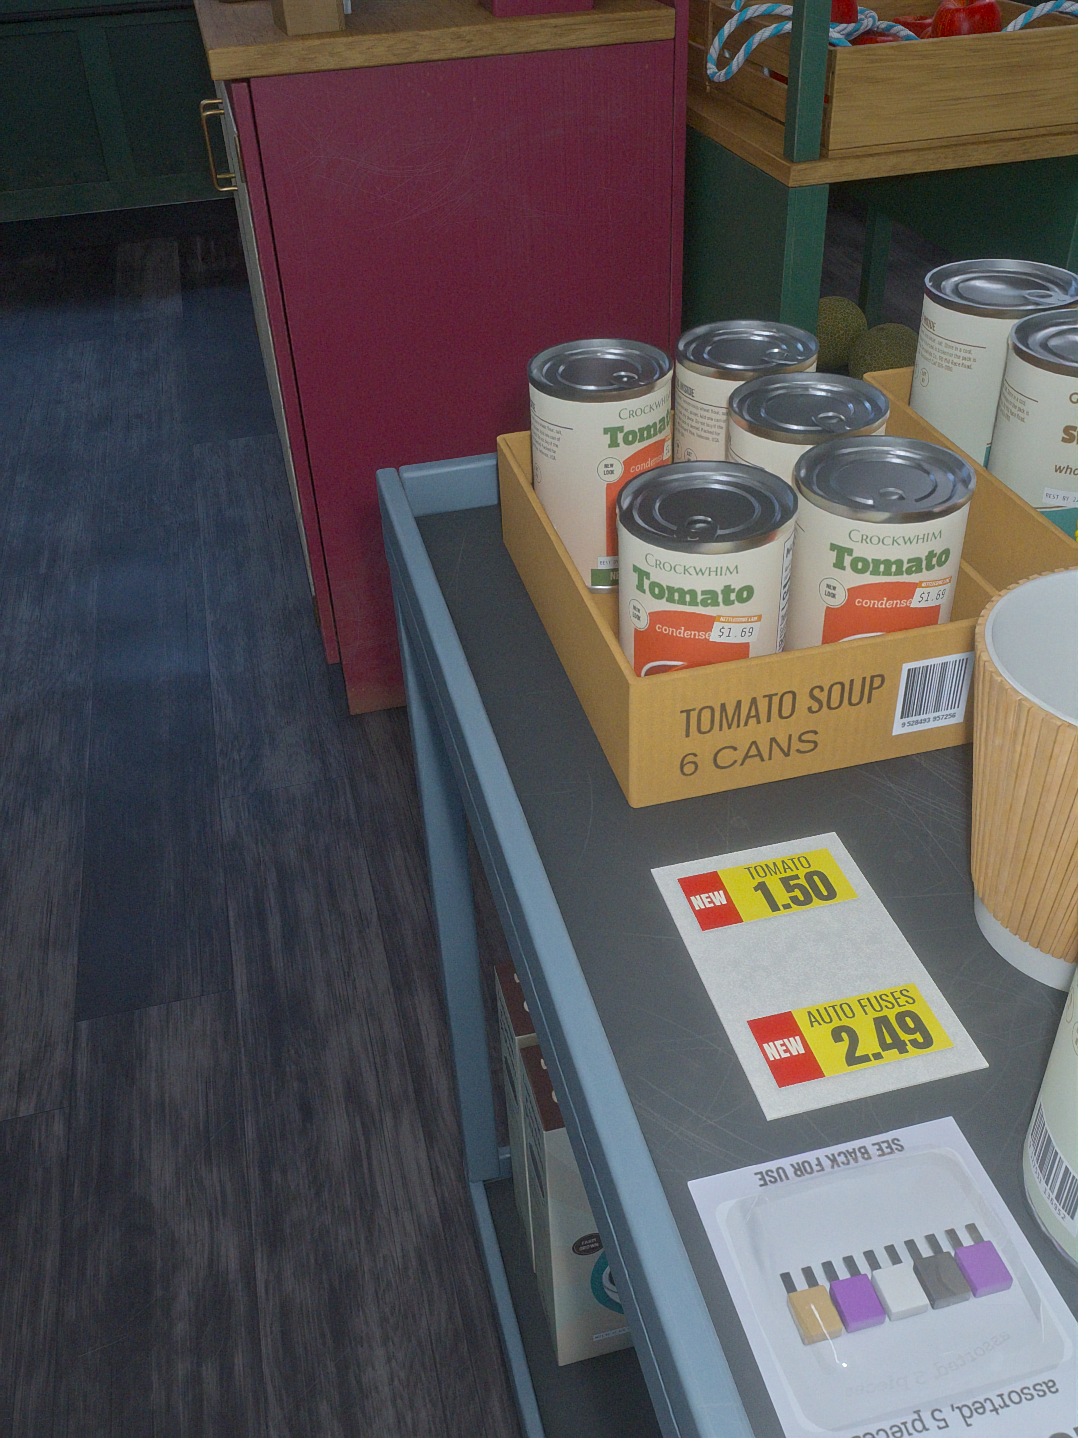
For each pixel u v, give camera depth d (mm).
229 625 2151
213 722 1931
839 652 479
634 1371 939
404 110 1472
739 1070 399
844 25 1495
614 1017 418
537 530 581
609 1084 367
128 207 3893
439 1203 1267
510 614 619
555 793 510
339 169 1491
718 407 590
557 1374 940
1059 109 1404
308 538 1750
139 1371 1145
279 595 2223
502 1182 1069
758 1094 390
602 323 1674
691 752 490
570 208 1580
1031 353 551
